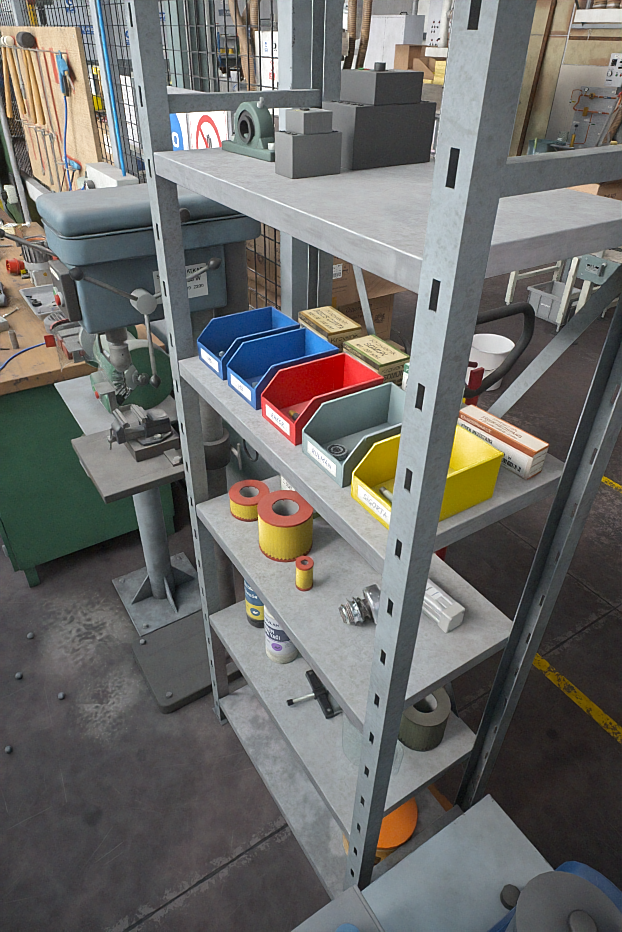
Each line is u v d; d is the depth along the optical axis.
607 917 0.768
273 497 1.242
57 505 2.212
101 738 1.845
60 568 2.423
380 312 3.589
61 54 2.085
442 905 1.092
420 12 10.765
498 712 1.238
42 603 2.275
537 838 1.630
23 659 2.073
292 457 0.905
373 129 0.833
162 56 0.897
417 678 1.014
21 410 1.962
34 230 3.220
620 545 2.570
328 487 0.847
